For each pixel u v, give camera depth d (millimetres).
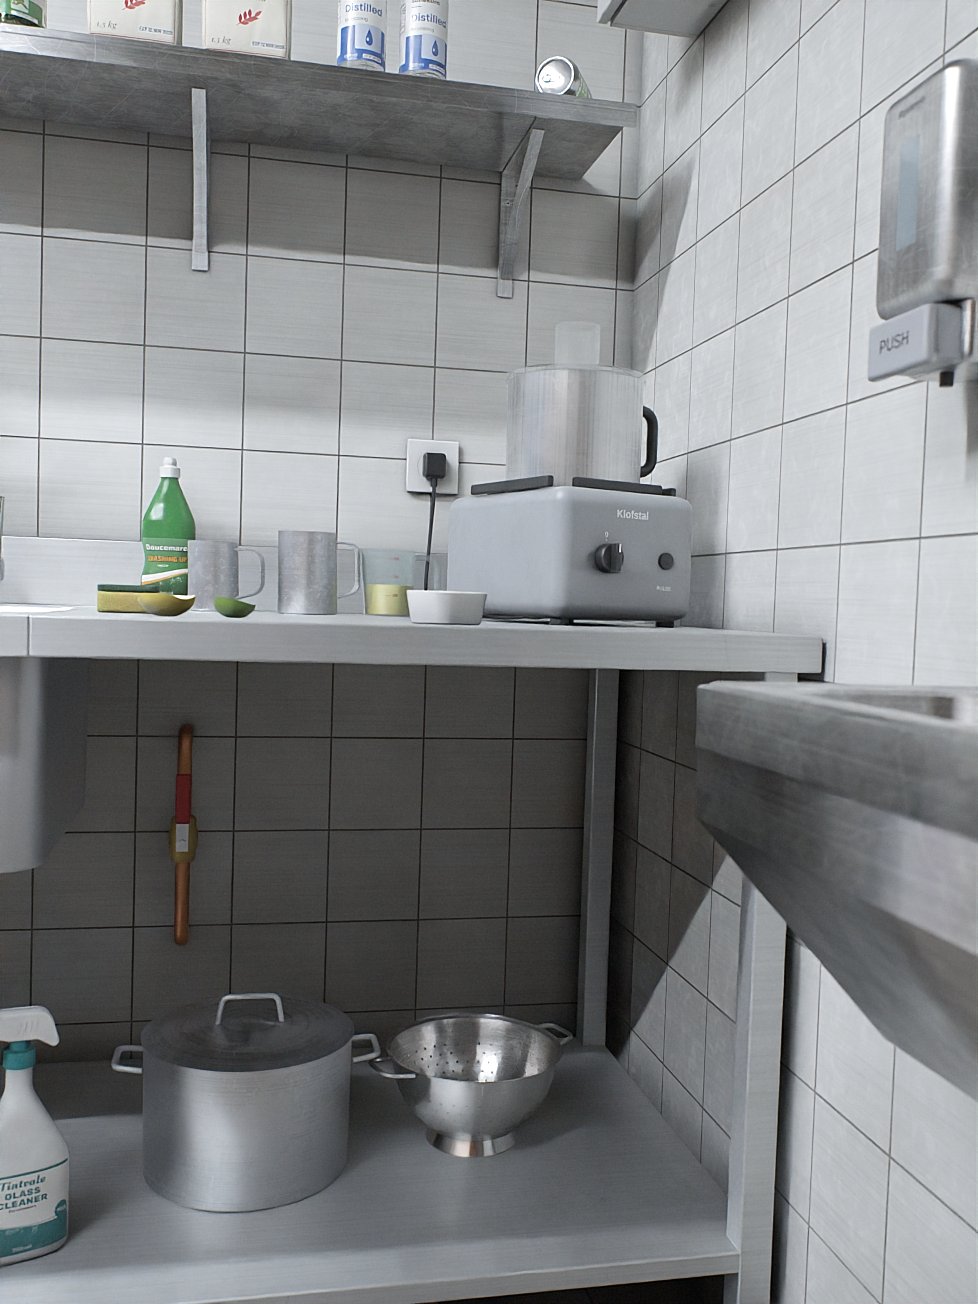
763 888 830
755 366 1469
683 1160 1532
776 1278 1358
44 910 1790
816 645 1271
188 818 1734
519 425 1503
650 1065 1777
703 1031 1582
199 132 1647
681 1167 1512
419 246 1858
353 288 1840
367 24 1567
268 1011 1522
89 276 1757
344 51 1573
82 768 1542
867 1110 1173
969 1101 1013
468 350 1883
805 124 1351
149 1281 1225
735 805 787
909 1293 1094
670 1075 1696
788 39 1399
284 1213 1368
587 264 1916
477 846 1928
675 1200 1428
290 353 1824
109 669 1792
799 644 1266
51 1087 1692
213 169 1786
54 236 1744
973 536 1025
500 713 1924
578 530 1406
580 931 1943
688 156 1708
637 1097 1723
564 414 1465
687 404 1690
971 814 532
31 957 1791
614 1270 1287
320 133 1742
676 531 1488
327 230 1826
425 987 1922
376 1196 1414
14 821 1206
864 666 1198
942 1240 1046
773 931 1305
